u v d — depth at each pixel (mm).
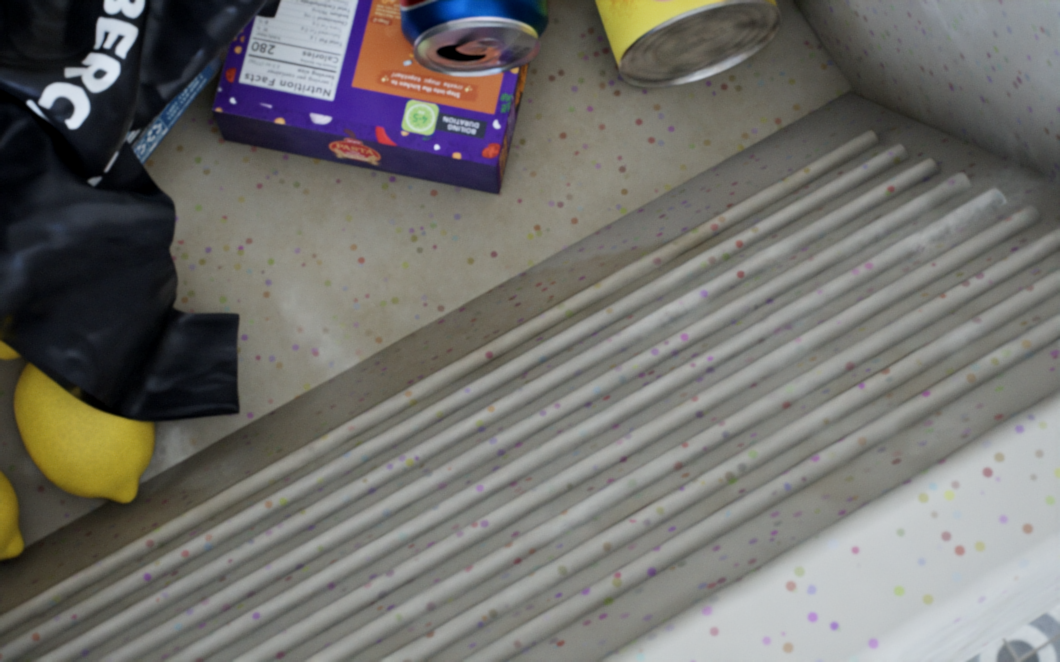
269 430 957
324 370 980
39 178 842
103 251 853
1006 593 684
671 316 884
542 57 1024
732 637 664
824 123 997
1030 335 749
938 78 909
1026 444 681
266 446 944
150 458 944
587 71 1022
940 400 742
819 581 669
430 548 793
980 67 863
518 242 997
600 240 988
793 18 1029
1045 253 802
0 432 972
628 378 855
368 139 973
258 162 1009
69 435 917
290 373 980
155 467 967
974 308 792
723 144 1011
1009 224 827
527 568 764
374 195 1004
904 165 922
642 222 986
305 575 827
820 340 815
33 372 927
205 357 947
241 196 1004
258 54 984
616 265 956
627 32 965
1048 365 737
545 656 710
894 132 956
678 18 949
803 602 667
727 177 990
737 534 726
